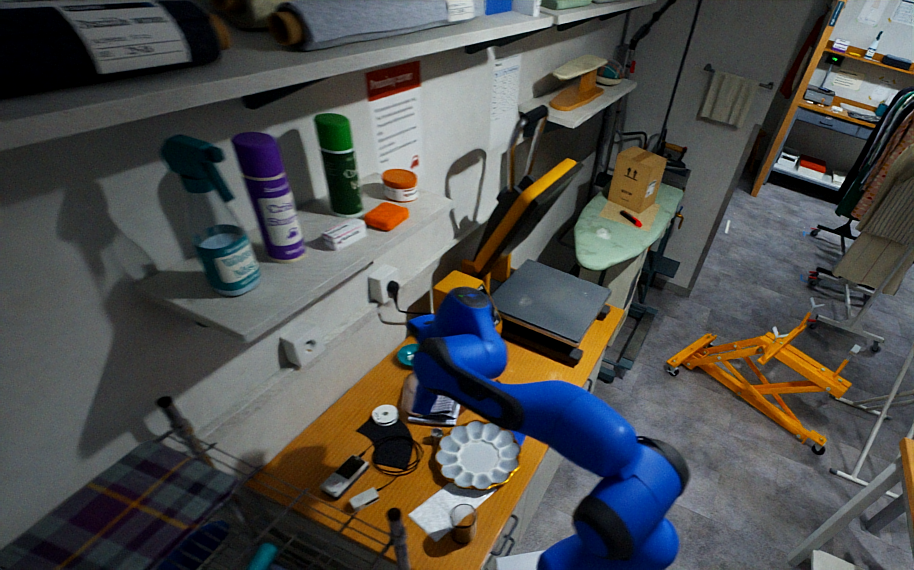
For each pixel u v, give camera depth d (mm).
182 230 831
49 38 456
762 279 4084
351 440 1343
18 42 438
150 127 729
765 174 5234
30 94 469
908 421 3088
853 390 3217
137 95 509
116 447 869
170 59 543
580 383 1663
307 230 980
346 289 1291
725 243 4448
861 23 5015
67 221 679
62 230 677
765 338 2628
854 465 2727
